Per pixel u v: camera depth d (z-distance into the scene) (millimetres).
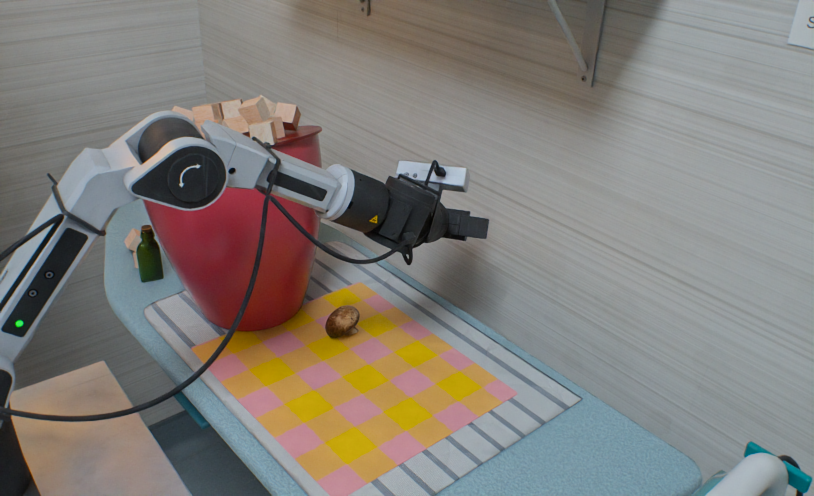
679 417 919
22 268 640
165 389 1909
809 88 693
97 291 1680
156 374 1873
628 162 868
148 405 578
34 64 1413
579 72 878
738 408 851
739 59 735
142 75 1554
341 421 851
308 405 872
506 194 1036
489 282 1117
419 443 826
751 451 702
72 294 1644
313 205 752
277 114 958
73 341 1689
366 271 1139
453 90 1056
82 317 1681
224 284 930
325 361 944
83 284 1651
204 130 673
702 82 771
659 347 911
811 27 675
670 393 919
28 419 827
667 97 806
